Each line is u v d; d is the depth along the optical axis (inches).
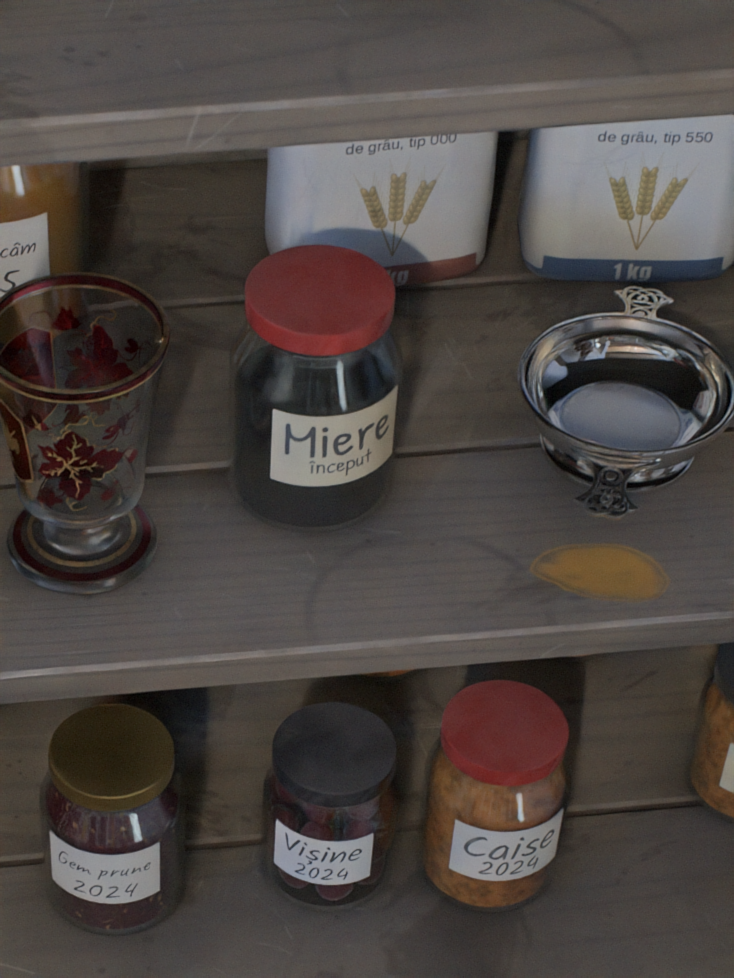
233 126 33.46
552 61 33.88
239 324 47.55
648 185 46.32
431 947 50.64
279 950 50.65
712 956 50.36
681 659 56.27
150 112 33.21
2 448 45.10
